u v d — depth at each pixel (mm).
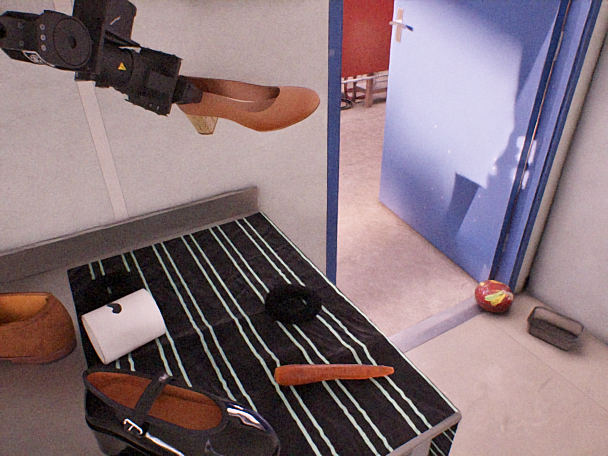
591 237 1715
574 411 1538
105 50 615
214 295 819
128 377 564
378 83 4440
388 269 2211
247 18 872
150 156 901
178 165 940
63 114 788
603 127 1564
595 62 1525
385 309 1973
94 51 595
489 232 1963
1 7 680
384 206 2730
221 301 805
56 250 877
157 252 934
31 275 876
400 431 589
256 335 735
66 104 784
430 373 1679
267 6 880
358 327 746
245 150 1004
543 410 1543
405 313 1951
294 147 1066
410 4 2086
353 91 4448
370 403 625
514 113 1693
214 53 871
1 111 741
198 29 836
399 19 2174
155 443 501
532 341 1806
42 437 589
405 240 2421
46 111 773
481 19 1731
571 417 1519
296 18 922
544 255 1919
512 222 1889
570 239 1793
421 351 1769
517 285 2020
